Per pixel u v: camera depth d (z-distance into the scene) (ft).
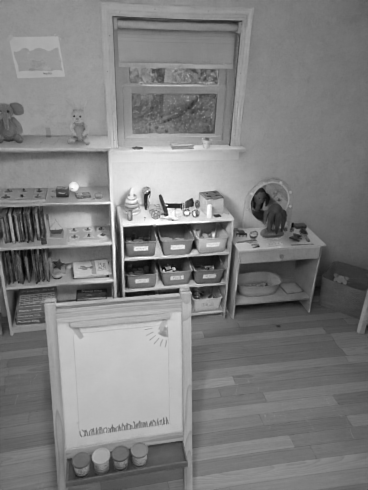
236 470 8.108
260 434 8.787
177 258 11.941
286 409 9.351
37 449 8.350
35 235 10.605
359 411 9.415
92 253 11.531
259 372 10.241
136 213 10.631
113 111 10.094
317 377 10.194
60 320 5.953
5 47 9.216
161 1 9.374
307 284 12.259
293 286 12.506
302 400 9.583
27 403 9.256
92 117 10.107
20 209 10.136
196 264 12.075
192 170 11.125
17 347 10.699
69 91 9.783
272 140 11.185
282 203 11.877
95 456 6.287
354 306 12.086
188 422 6.719
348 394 9.802
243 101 10.546
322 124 11.258
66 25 9.240
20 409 9.123
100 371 6.256
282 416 9.189
